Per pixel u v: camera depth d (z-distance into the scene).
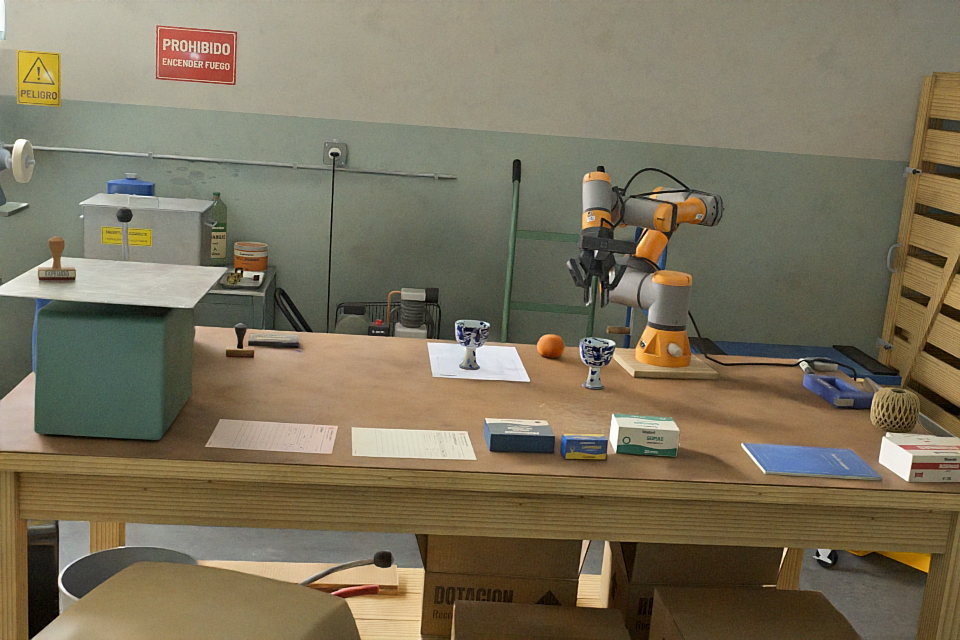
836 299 4.775
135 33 4.295
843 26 4.517
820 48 4.529
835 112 4.593
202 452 1.876
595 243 2.426
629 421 2.059
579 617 2.273
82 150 4.354
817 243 4.712
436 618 2.510
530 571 2.490
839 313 4.790
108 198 4.059
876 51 4.551
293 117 4.415
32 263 4.457
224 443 1.925
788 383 2.609
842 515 2.016
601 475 1.918
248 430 1.999
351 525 1.941
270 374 2.352
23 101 4.314
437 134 4.477
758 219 4.667
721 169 4.606
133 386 1.886
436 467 1.894
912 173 4.607
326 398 2.220
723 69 4.515
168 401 1.932
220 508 1.914
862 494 1.959
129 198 3.939
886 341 4.752
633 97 4.510
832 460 2.072
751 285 4.729
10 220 4.412
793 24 4.499
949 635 2.066
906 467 2.014
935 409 4.355
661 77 4.502
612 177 4.575
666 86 4.511
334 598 1.737
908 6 4.521
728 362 2.760
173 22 4.298
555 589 2.504
